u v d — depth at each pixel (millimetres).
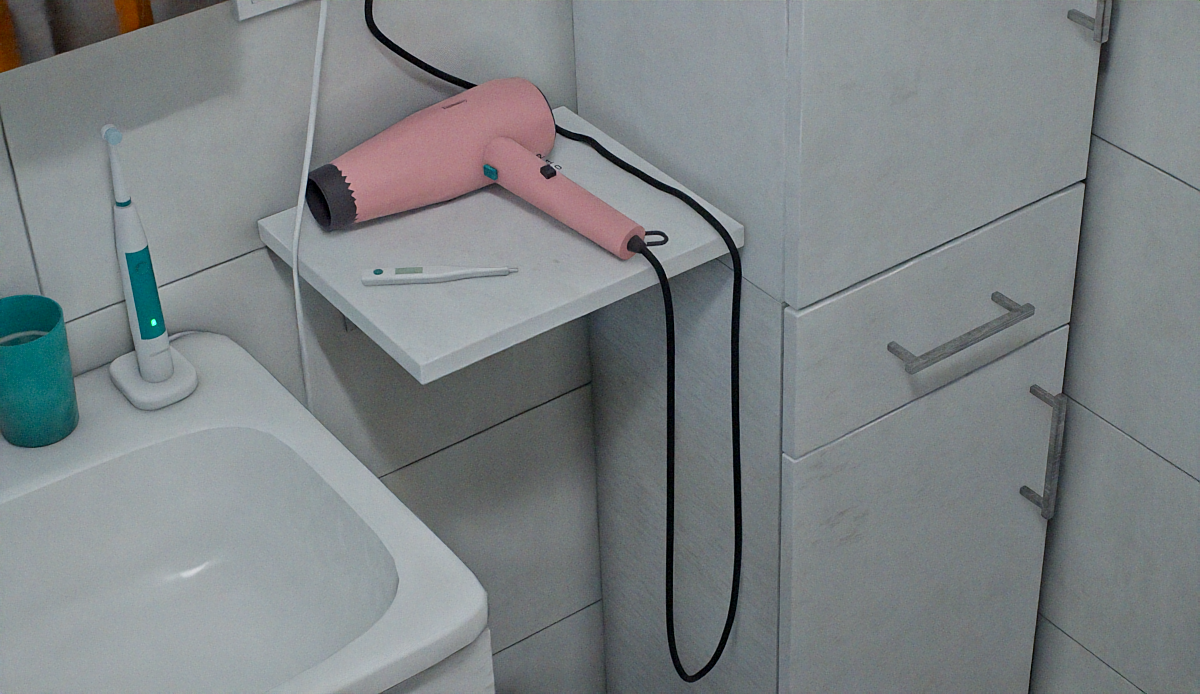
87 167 1687
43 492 1658
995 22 1771
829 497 1945
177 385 1730
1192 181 1862
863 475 1961
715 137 1794
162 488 1717
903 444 1976
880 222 1803
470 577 1548
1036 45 1818
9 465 1673
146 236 1752
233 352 1790
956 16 1738
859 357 1874
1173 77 1834
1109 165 1941
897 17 1696
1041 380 2065
